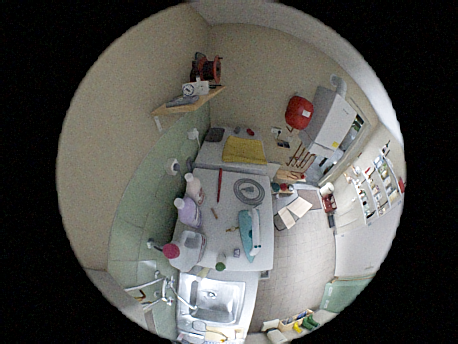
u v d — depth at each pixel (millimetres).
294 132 1063
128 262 129
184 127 555
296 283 796
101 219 90
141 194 278
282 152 1355
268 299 682
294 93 691
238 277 481
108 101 72
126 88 109
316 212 1644
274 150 1351
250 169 742
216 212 528
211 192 599
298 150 1269
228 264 363
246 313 242
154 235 328
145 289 121
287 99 768
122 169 189
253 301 329
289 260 1125
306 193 1935
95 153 82
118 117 131
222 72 644
